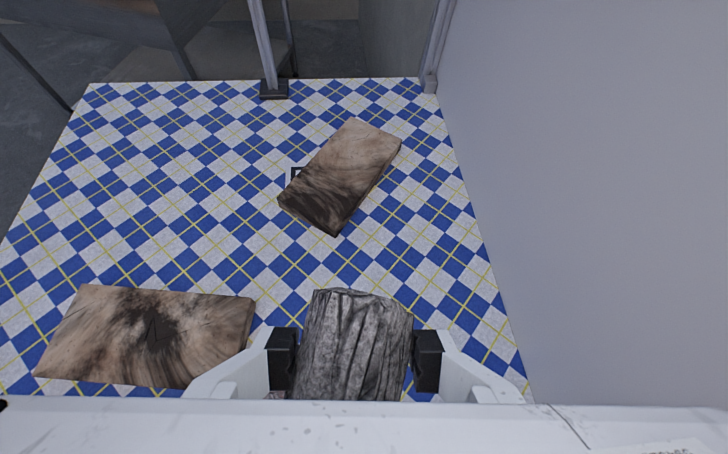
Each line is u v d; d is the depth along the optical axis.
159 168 0.543
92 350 0.366
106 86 0.648
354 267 0.462
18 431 0.065
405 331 0.117
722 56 0.183
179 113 0.615
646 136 0.230
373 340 0.104
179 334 0.378
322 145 0.585
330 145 0.546
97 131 0.582
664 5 0.213
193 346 0.372
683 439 0.065
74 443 0.063
